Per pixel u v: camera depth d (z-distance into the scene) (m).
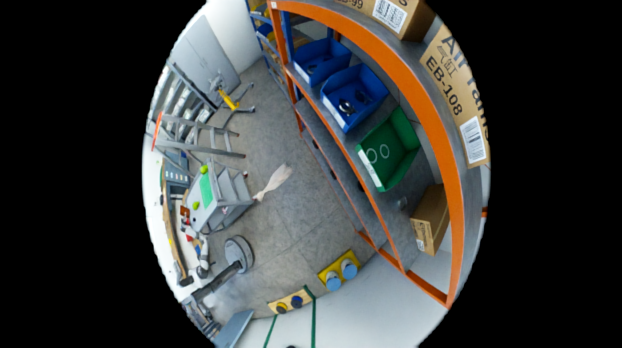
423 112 0.106
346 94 0.530
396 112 0.434
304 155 1.579
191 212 0.676
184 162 1.391
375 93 0.496
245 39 1.281
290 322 0.919
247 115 1.696
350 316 0.688
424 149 0.496
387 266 0.968
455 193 0.078
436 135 0.097
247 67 1.890
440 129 0.085
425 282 0.223
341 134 0.497
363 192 0.853
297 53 0.484
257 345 0.445
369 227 0.810
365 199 0.844
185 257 0.736
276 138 1.619
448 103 0.081
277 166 1.556
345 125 0.452
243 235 1.394
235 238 1.199
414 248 0.405
